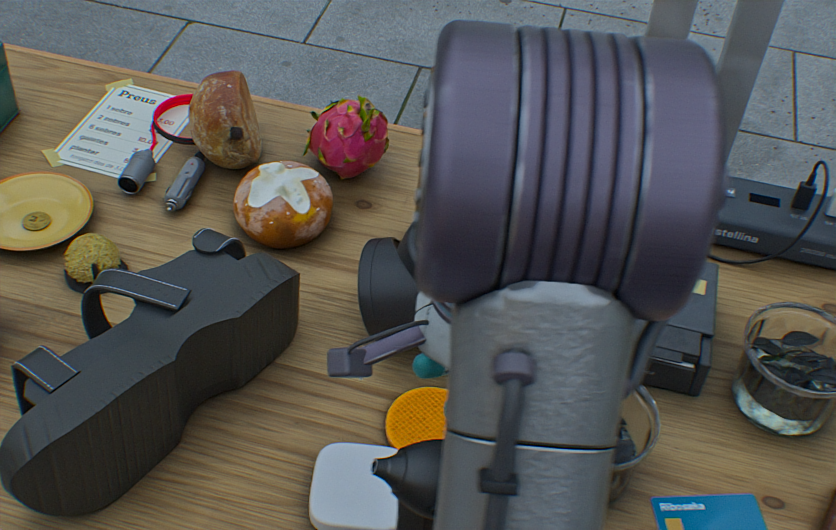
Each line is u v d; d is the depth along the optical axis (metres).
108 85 1.167
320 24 2.647
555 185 0.284
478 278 0.301
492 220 0.288
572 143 0.284
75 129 1.107
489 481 0.306
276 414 0.859
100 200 1.031
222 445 0.834
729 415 0.889
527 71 0.291
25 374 0.763
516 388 0.300
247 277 0.845
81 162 1.069
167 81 1.180
